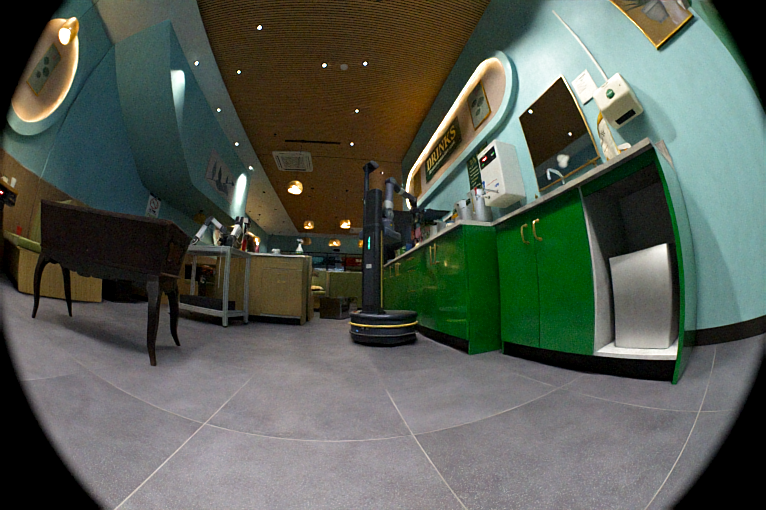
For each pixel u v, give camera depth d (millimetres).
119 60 1351
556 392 615
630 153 537
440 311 1794
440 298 1815
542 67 1399
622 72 731
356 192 7650
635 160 542
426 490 287
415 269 2455
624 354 522
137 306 1760
